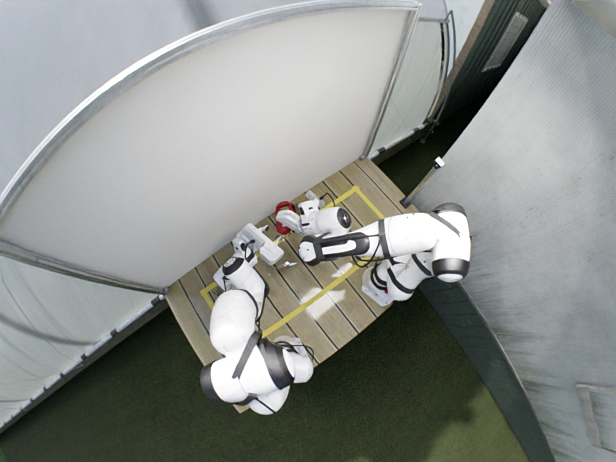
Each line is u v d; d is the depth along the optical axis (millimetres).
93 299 1036
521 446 1095
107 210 482
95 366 1498
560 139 381
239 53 405
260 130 681
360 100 866
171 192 630
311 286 1127
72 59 401
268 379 375
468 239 471
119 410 1355
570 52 195
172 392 1521
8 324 542
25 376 731
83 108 239
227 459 1302
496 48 1471
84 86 497
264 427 1462
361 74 716
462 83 1843
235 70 441
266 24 350
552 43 227
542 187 531
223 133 592
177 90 388
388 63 733
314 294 1113
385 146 2052
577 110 275
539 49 276
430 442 1346
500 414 1353
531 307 779
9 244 239
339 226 702
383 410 1519
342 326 1058
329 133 951
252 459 1322
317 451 1377
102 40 442
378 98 930
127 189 492
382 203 1292
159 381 1547
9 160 375
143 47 566
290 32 423
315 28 445
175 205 689
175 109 424
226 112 536
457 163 875
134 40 526
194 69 372
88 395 1344
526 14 1006
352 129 1043
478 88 2322
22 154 416
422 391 1564
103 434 1183
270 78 525
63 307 871
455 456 1233
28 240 295
